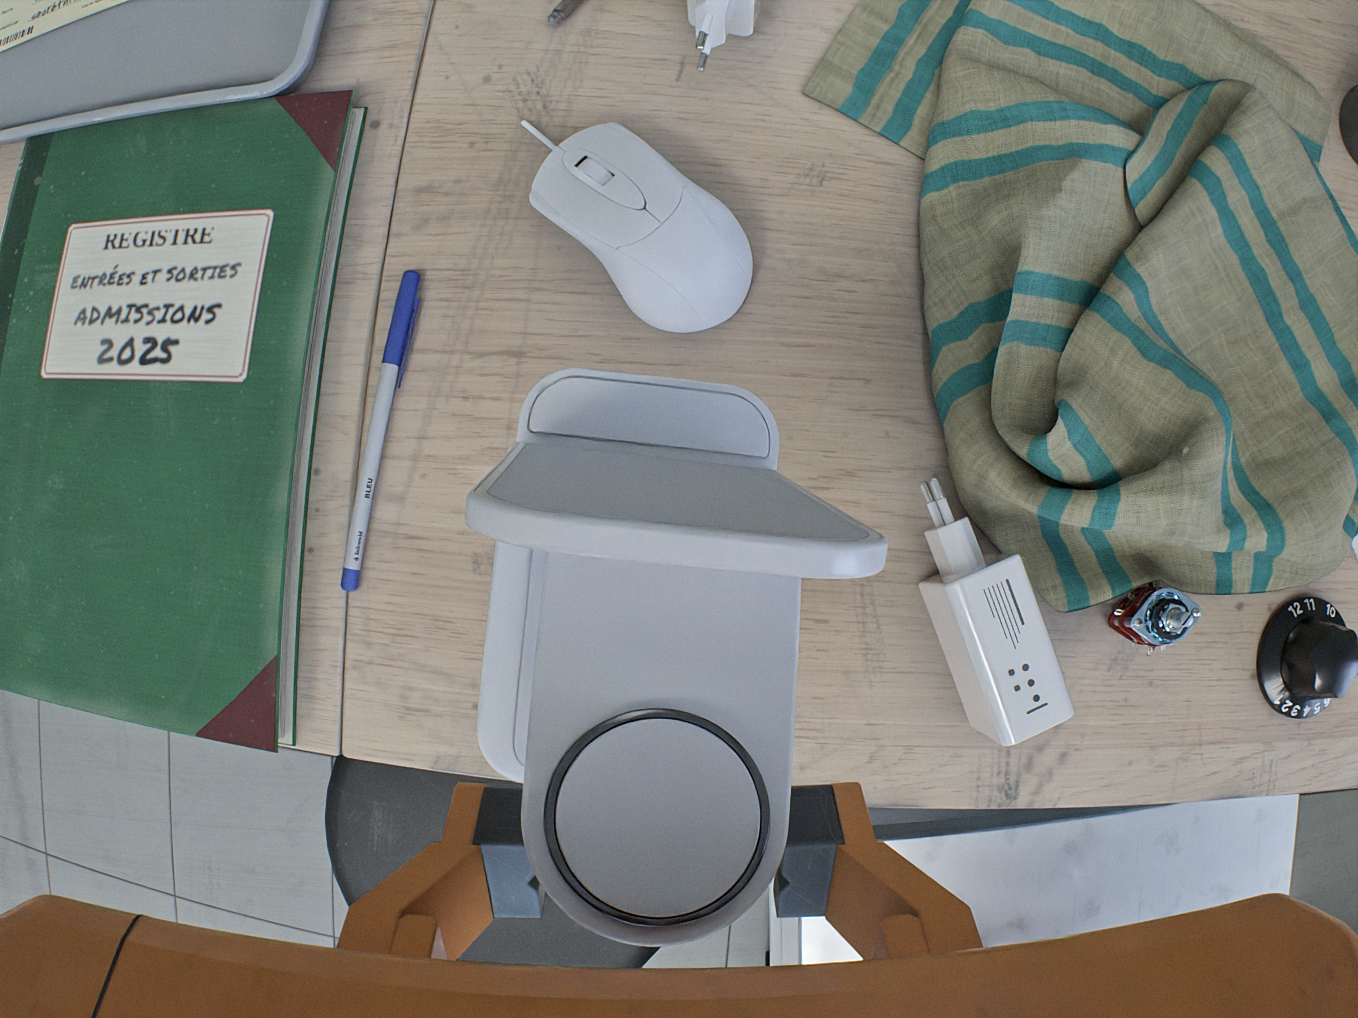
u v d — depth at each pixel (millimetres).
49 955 93
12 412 402
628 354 413
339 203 422
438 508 410
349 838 753
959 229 394
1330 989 89
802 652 398
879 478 403
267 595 388
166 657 387
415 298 415
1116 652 392
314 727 404
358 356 418
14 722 1343
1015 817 591
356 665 405
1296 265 376
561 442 237
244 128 409
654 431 239
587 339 414
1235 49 396
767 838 134
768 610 147
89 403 400
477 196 422
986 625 337
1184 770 385
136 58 439
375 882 748
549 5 431
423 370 416
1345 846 1229
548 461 196
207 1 440
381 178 426
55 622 391
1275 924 102
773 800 138
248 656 386
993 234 384
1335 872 1225
